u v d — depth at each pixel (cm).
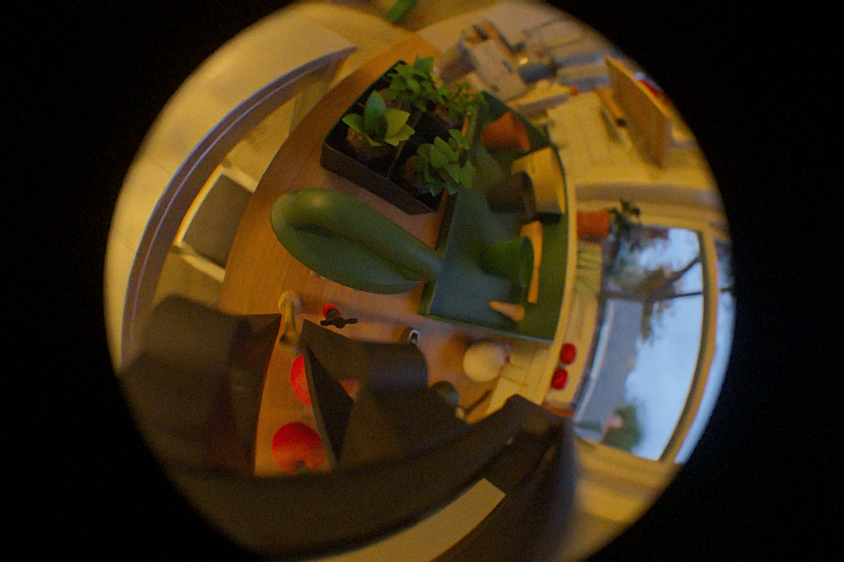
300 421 15.3
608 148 30.4
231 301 10.8
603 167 32.5
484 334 37.8
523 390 42.7
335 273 13.0
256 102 6.3
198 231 35.3
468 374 30.1
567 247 40.2
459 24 19.5
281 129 60.5
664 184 16.4
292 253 11.0
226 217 42.7
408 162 15.4
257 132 52.0
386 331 21.9
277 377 13.9
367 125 11.1
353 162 12.3
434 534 15.8
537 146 35.6
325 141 10.7
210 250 40.4
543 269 44.9
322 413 5.2
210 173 7.6
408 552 10.9
